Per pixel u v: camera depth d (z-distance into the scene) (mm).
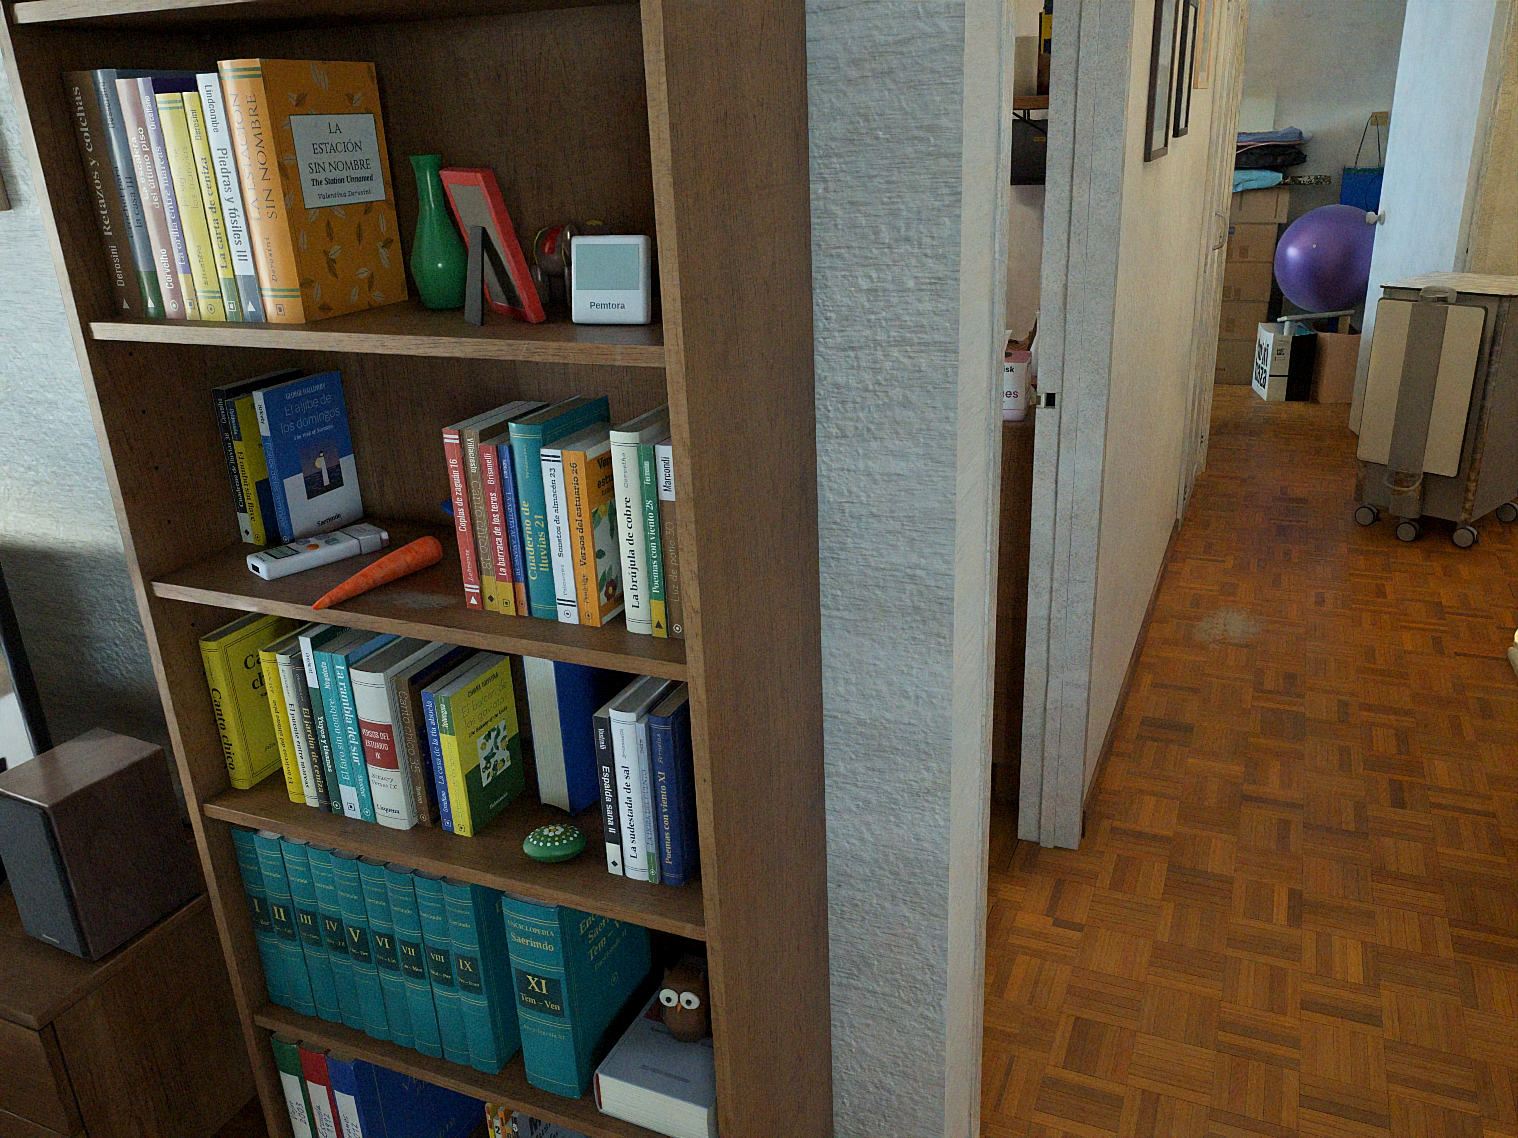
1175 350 3548
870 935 1482
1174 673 3320
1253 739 2963
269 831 1403
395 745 1327
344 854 1416
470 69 1253
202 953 1689
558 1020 1357
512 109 1250
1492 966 2167
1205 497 4774
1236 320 6510
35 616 1936
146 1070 1621
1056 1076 1960
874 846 1432
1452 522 4392
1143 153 2354
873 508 1279
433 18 1238
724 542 1074
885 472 1259
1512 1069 1938
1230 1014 2078
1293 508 4607
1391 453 4137
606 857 1299
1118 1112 1885
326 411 1447
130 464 1298
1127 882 2440
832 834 1451
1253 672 3308
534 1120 1489
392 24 1271
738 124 1010
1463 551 4113
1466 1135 1819
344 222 1198
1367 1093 1903
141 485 1313
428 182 1178
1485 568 3961
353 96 1191
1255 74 6438
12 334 1723
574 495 1123
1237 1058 1982
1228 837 2575
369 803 1373
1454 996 2099
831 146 1163
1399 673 3270
